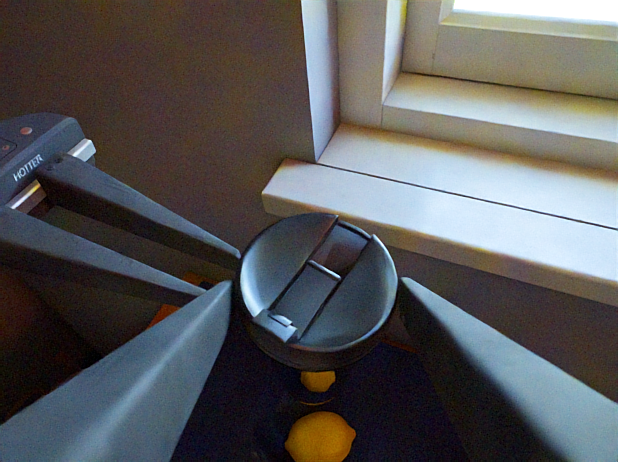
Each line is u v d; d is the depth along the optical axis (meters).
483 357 0.094
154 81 0.381
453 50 0.371
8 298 1.120
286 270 0.177
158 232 0.234
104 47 0.375
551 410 0.072
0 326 1.120
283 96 0.335
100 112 0.447
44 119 0.259
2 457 0.062
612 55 0.328
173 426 0.100
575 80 0.350
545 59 0.348
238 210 0.479
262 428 0.495
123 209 0.232
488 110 0.357
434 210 0.327
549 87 0.362
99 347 1.387
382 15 0.320
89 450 0.065
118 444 0.072
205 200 0.491
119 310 0.973
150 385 0.087
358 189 0.348
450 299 0.442
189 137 0.419
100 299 0.969
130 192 0.238
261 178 0.421
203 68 0.347
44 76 0.440
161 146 0.448
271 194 0.353
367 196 0.342
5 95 0.497
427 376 0.518
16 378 1.204
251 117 0.366
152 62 0.365
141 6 0.327
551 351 0.438
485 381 0.087
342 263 0.184
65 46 0.394
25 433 0.068
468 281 0.410
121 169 0.515
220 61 0.335
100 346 1.368
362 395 0.510
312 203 0.343
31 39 0.406
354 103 0.386
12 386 1.199
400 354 0.539
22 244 0.212
